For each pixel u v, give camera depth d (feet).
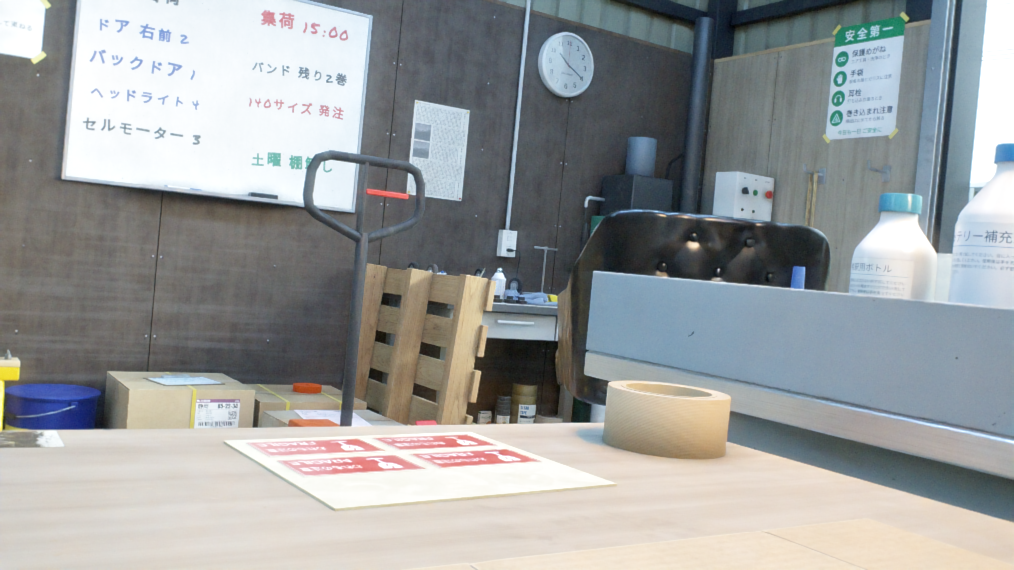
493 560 1.452
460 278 10.367
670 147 15.679
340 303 12.696
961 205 12.482
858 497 2.228
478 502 1.858
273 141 12.004
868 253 2.915
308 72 12.189
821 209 13.934
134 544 1.410
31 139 10.535
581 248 13.426
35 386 10.535
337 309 12.678
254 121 11.854
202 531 1.506
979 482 2.530
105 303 11.083
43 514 1.511
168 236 11.422
